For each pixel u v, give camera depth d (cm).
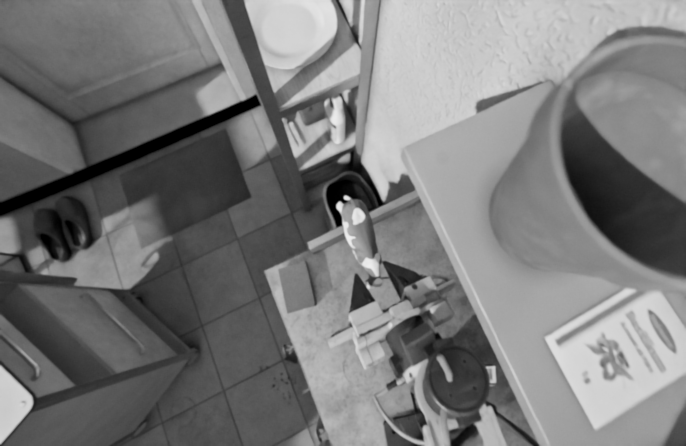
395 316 42.6
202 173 170.2
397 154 94.7
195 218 165.4
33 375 76.5
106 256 161.7
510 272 31.8
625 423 29.4
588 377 29.8
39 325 97.5
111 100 172.5
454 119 58.6
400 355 41.6
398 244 79.0
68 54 143.5
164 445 146.0
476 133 34.6
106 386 92.7
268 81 72.6
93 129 175.1
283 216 167.7
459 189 33.4
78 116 172.2
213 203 167.1
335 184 137.2
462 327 75.5
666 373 30.0
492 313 31.0
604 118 26.4
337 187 142.9
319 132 124.3
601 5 28.9
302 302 72.5
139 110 177.9
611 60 21.7
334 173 156.9
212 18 122.6
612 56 21.2
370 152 121.9
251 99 171.9
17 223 164.0
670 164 25.2
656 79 23.2
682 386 30.1
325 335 74.5
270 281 76.6
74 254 161.6
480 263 31.9
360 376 72.9
